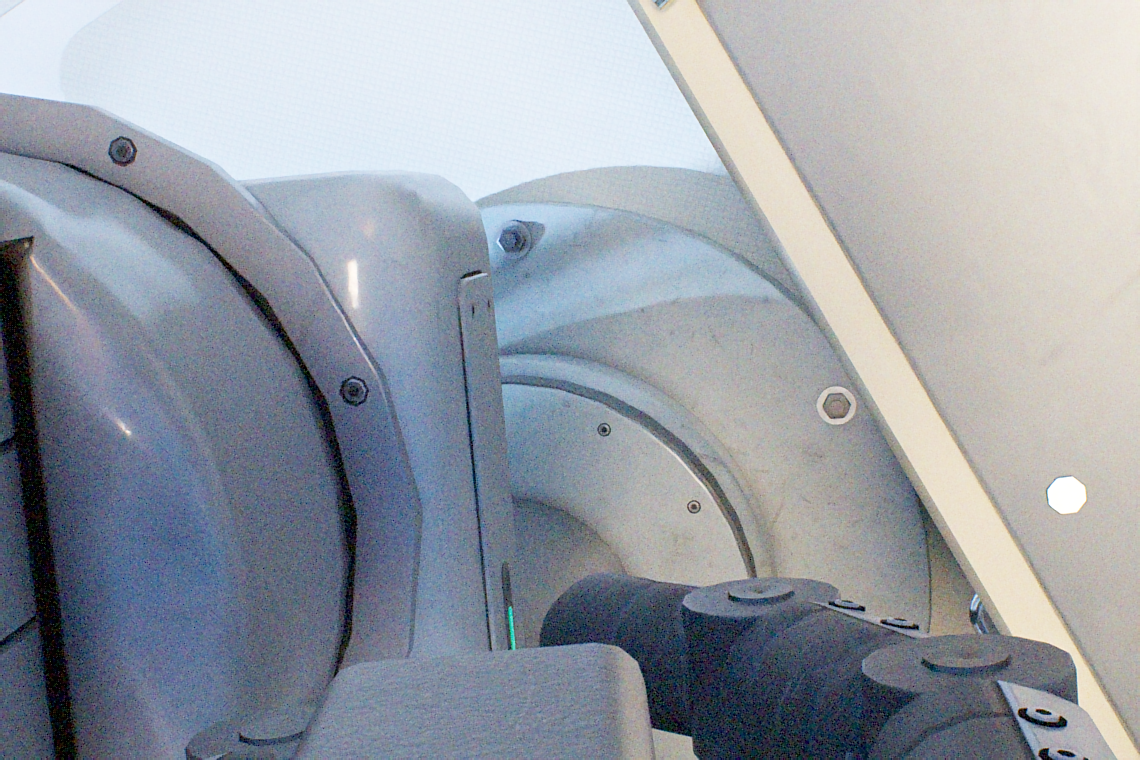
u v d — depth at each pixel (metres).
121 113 1.246
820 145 0.327
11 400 0.280
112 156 0.343
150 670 0.281
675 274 1.150
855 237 0.328
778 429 1.152
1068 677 0.137
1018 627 0.338
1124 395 0.324
